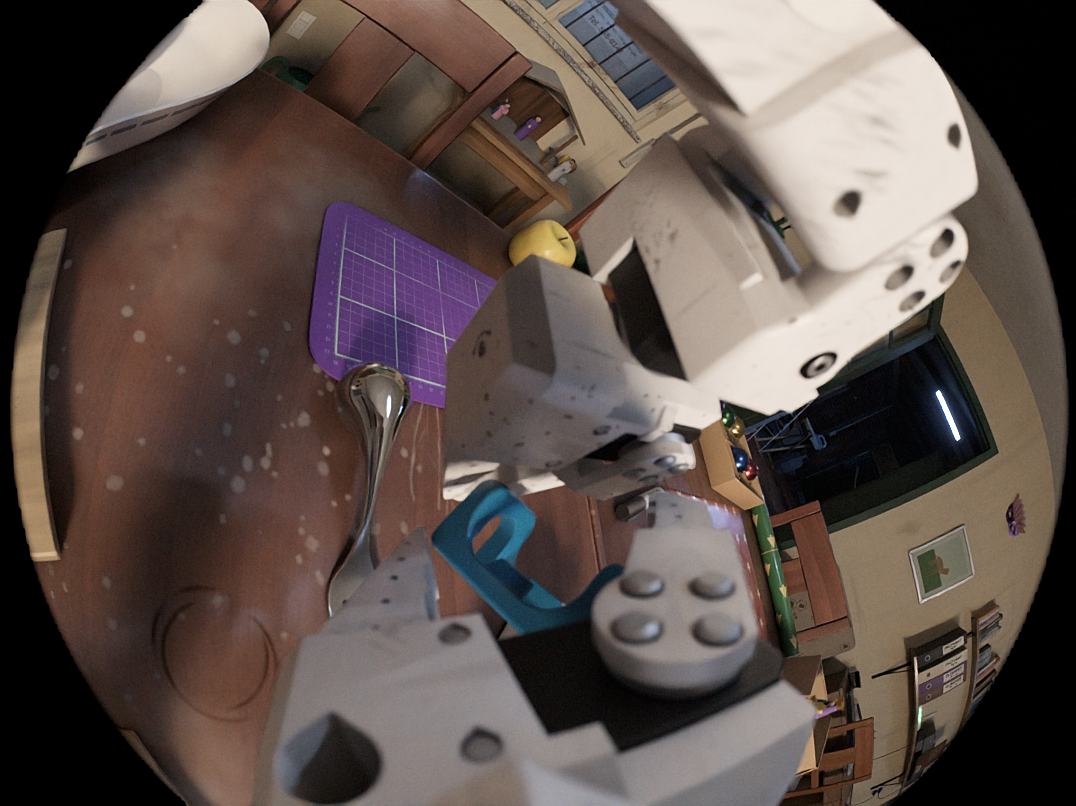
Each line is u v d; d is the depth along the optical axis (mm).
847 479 11777
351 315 294
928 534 1882
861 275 53
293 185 294
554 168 1568
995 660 1044
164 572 144
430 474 300
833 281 56
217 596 161
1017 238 1067
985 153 948
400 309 337
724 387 75
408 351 326
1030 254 960
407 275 360
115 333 156
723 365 69
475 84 540
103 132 94
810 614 2045
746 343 65
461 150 1693
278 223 271
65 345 127
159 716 105
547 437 102
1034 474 1366
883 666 1785
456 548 121
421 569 90
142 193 181
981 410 1795
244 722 139
